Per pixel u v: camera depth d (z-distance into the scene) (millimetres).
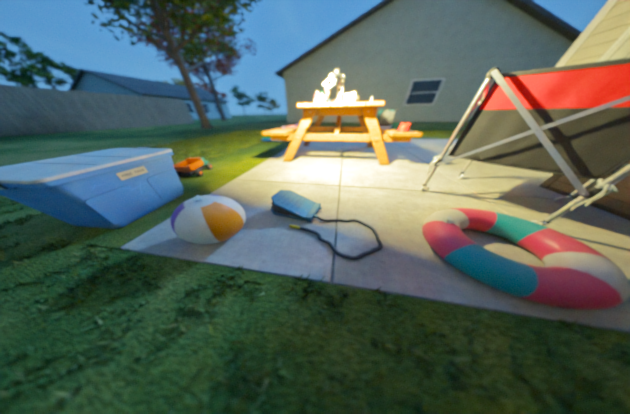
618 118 555
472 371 367
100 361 391
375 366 377
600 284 428
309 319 464
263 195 1166
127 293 538
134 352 405
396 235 768
